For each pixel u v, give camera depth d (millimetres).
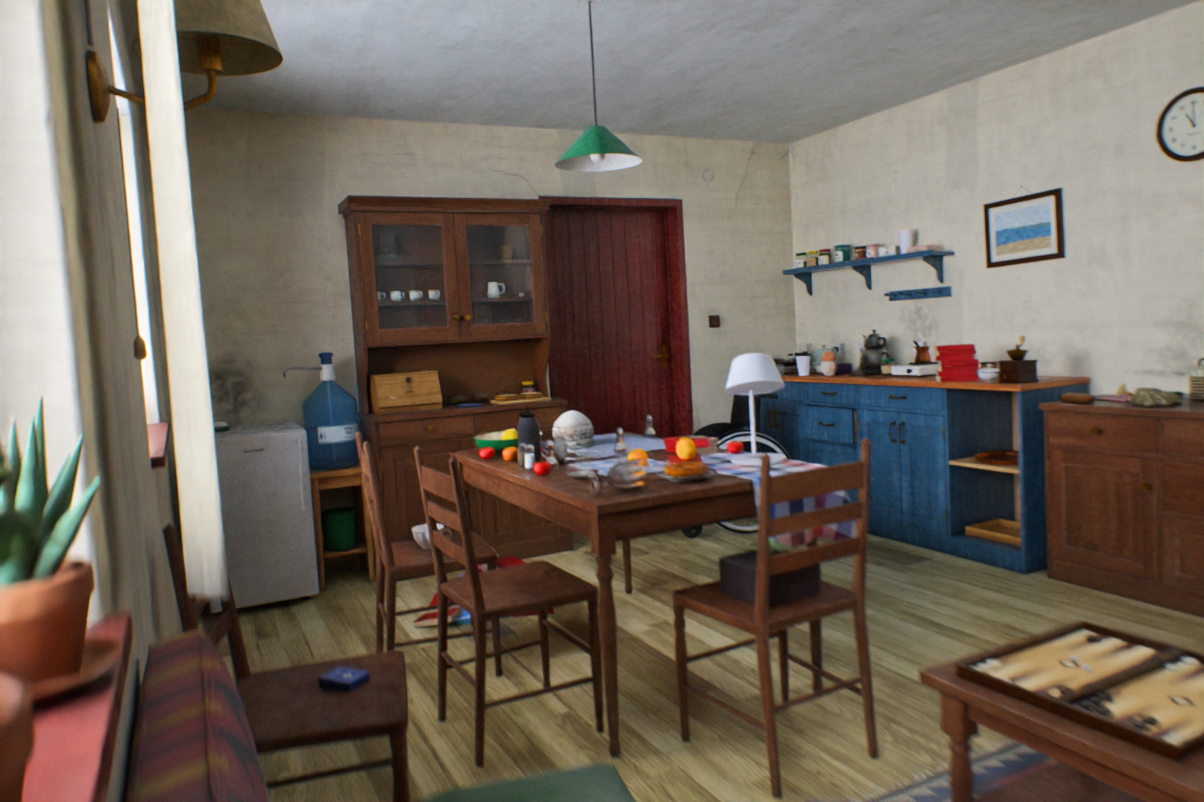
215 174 4319
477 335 4685
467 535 2410
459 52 3662
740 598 2416
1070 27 3784
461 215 4622
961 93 4622
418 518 4429
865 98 4818
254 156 4398
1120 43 3842
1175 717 1588
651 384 5678
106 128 1537
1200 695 1670
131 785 820
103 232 1256
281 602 4152
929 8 3453
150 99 872
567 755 2491
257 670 3288
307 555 4082
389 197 4395
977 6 3461
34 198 777
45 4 790
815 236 5757
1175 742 1483
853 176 5394
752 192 5799
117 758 841
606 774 1372
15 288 772
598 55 3804
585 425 3550
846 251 5381
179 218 869
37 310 780
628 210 5533
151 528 1888
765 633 2203
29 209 775
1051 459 3797
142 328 3144
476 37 3492
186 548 911
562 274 5363
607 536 2414
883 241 5212
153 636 1601
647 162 5429
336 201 4587
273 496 4004
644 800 2231
